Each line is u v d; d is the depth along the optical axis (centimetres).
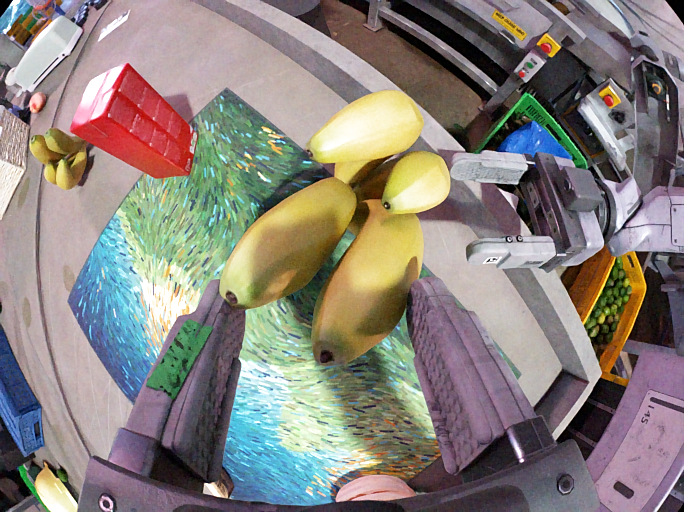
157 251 35.8
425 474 34.8
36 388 34.2
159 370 5.8
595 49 38.5
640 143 49.2
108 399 34.8
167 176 35.6
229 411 7.5
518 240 17.5
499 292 36.1
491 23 63.3
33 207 36.1
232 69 37.2
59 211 36.1
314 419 35.0
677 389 11.8
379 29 111.1
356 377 35.3
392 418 35.1
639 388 21.2
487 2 55.2
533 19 47.6
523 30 55.4
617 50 42.7
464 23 76.6
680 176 78.3
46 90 37.7
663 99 24.0
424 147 31.1
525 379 35.6
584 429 39.2
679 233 10.0
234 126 36.6
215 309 8.3
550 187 18.0
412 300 10.9
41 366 34.5
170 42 37.7
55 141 22.4
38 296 33.8
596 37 47.4
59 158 28.8
